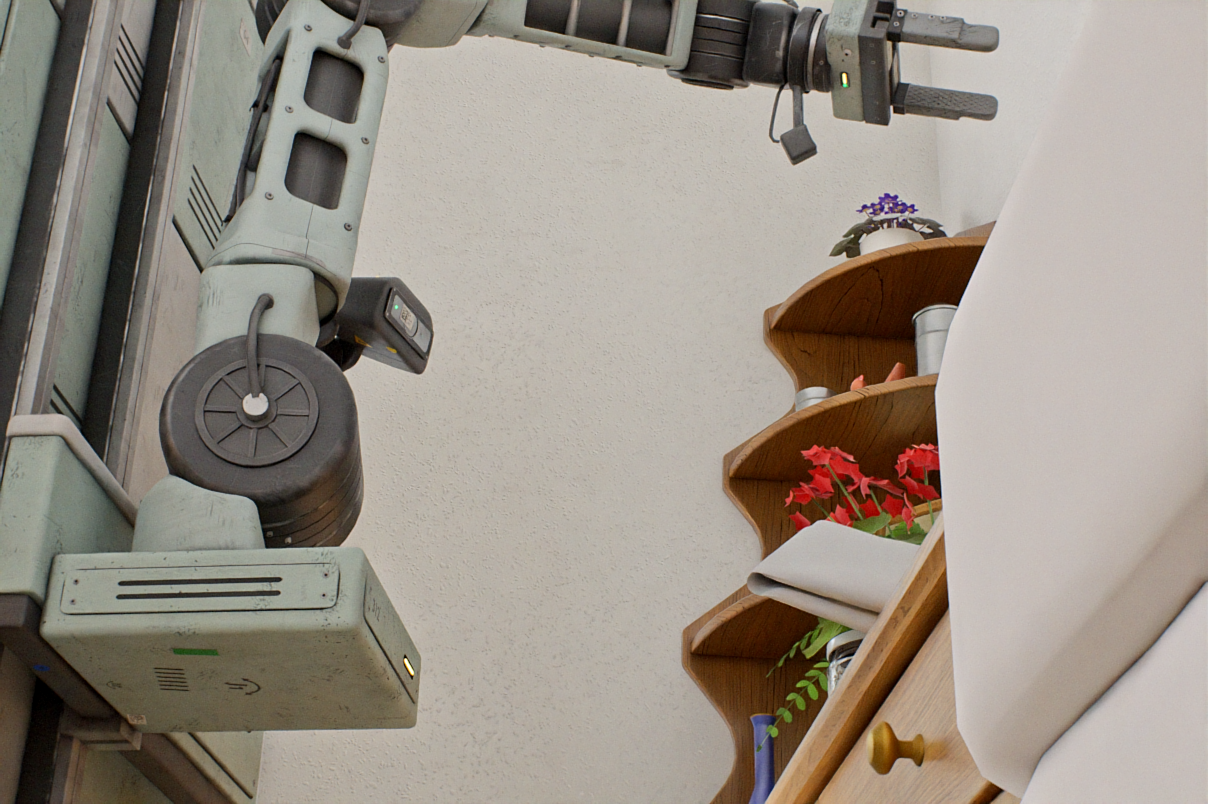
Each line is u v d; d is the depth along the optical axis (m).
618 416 2.806
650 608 2.662
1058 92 0.204
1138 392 0.169
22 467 1.057
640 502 2.741
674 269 2.942
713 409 2.828
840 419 2.585
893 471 2.722
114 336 1.284
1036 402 0.201
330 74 1.283
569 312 2.885
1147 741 0.178
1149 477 0.167
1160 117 0.167
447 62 3.095
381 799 2.493
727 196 3.019
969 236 2.673
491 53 3.113
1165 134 0.165
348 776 2.504
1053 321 0.196
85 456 1.093
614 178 3.015
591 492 2.741
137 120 1.375
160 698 1.109
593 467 2.761
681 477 2.767
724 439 2.805
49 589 1.036
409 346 1.559
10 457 1.062
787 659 2.625
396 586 2.641
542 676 2.598
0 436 1.089
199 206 1.517
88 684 1.104
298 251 1.183
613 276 2.925
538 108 3.068
